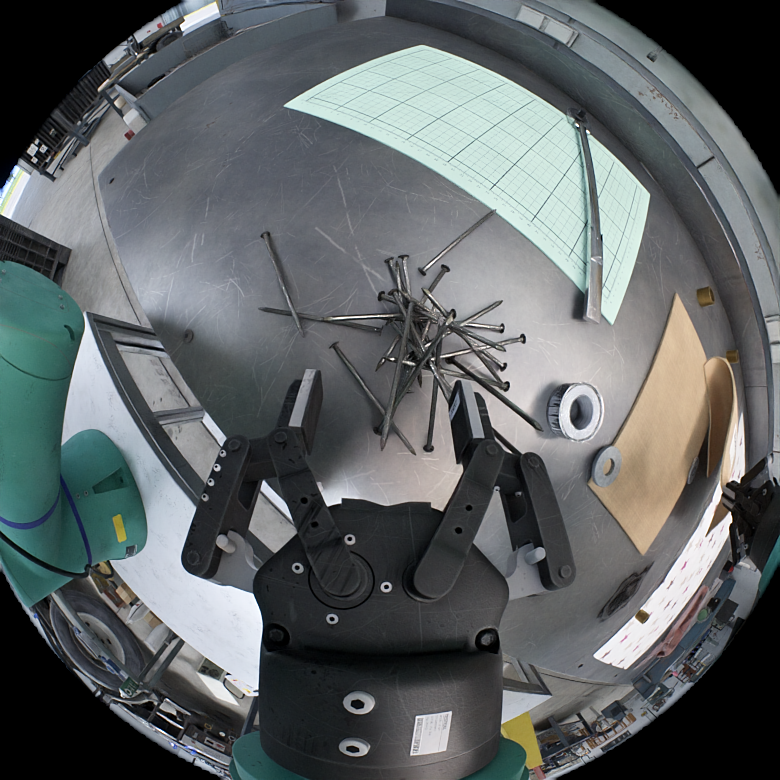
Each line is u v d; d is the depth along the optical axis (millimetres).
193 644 255
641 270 240
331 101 223
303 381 132
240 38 195
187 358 215
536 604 227
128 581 251
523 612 226
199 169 217
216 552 73
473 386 226
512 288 229
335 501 220
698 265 252
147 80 299
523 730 626
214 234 218
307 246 222
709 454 242
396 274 216
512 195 229
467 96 231
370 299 224
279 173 221
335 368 221
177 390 1079
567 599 229
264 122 221
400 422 223
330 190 223
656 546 238
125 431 261
